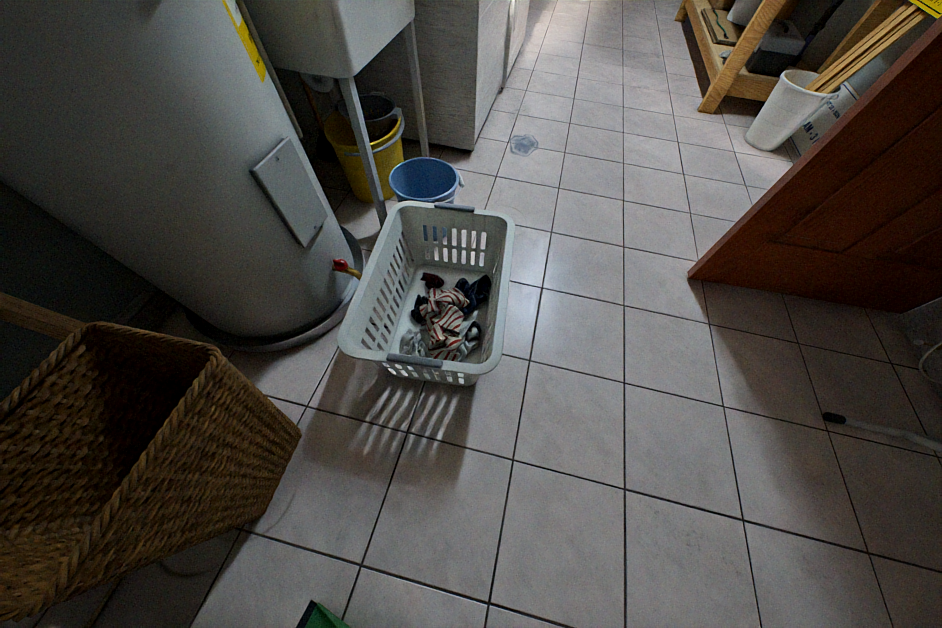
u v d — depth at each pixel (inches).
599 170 60.98
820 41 72.05
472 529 29.93
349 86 32.48
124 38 16.05
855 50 55.76
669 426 35.94
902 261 38.61
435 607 26.93
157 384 23.82
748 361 40.81
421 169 46.41
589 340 41.27
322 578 27.55
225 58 20.32
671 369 39.68
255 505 27.59
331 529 29.40
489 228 39.41
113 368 21.22
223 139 21.68
